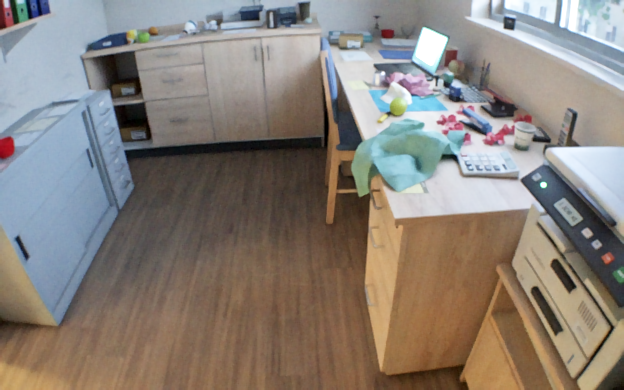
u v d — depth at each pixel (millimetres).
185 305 1662
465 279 1064
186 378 1344
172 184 2564
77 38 2366
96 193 2075
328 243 2001
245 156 2863
